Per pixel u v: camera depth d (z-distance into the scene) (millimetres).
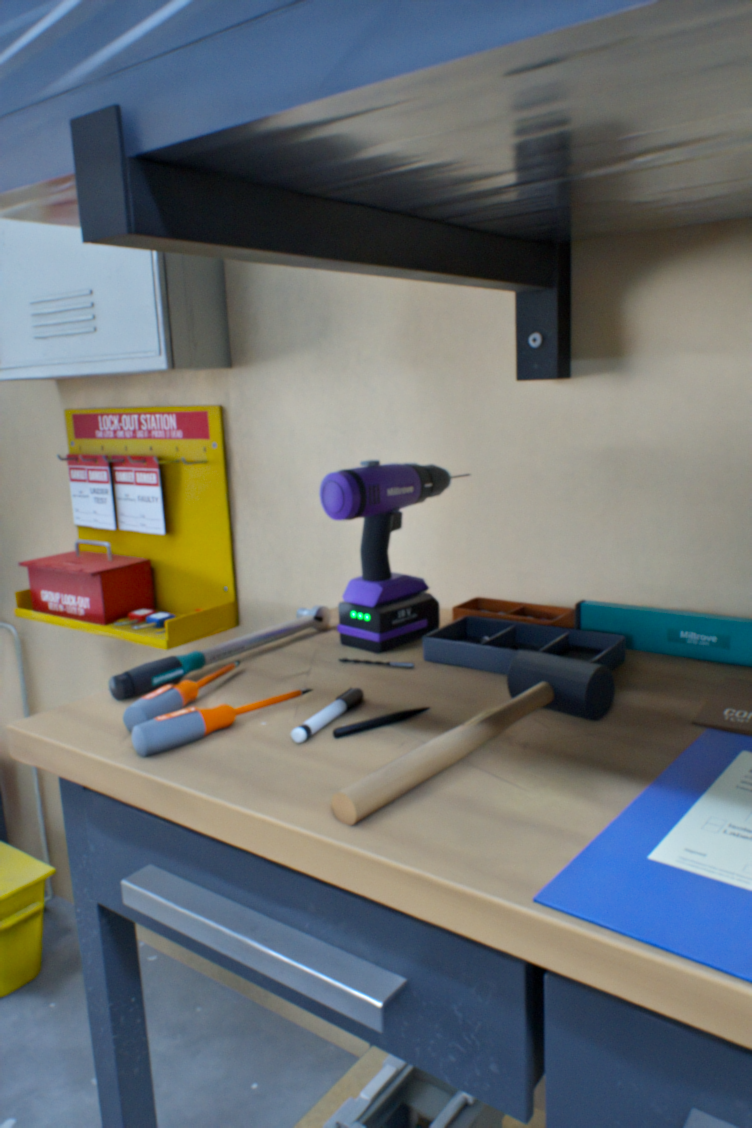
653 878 571
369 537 1083
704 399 1041
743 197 818
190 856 798
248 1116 1509
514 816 665
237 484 1540
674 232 1026
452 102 499
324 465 1413
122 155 573
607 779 719
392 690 947
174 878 813
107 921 939
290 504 1473
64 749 837
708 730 800
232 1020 1739
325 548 1445
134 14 558
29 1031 1733
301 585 1493
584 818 657
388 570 1092
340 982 662
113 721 893
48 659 2017
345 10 466
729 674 951
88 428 1751
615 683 939
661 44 424
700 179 732
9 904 1794
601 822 650
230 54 518
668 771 722
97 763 807
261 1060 1633
